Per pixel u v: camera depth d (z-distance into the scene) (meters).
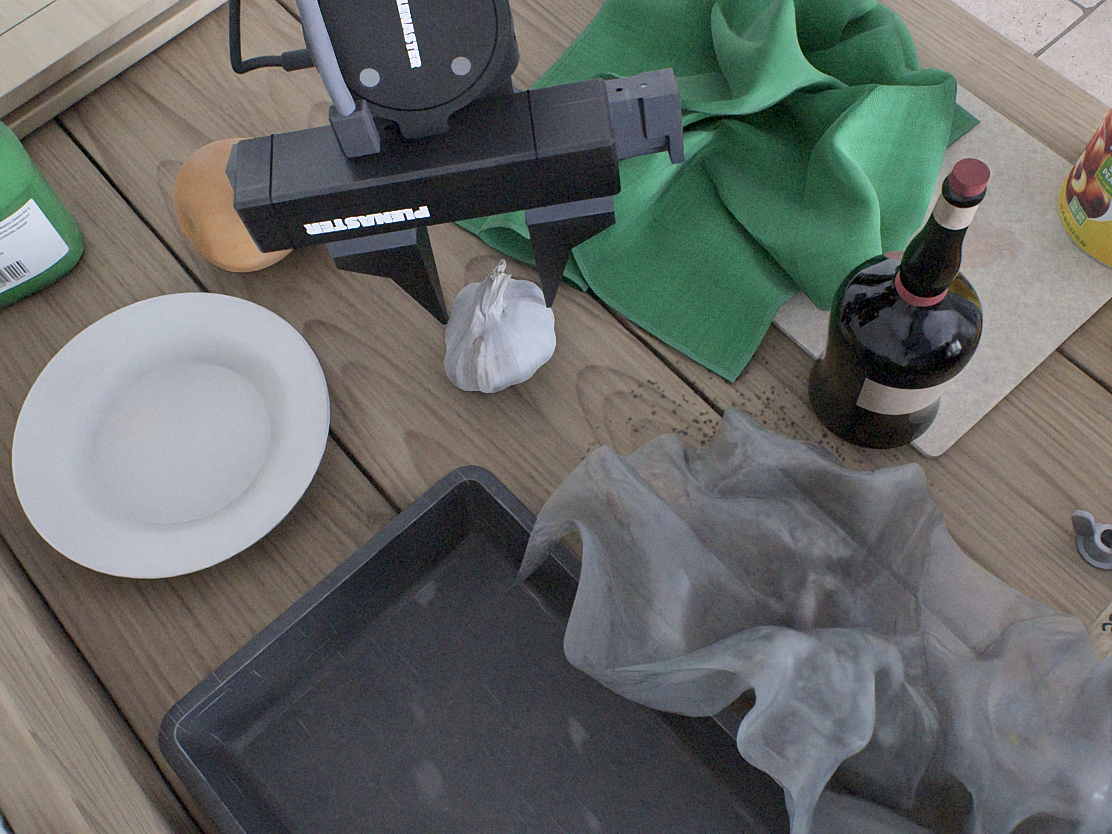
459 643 0.469
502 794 0.441
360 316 0.548
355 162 0.341
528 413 0.521
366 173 0.338
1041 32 1.790
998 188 0.566
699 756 0.442
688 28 0.607
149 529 0.487
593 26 0.629
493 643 0.468
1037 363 0.519
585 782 0.442
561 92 0.343
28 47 0.589
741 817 0.434
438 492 0.450
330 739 0.452
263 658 0.426
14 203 0.507
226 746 0.446
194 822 0.446
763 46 0.532
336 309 0.550
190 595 0.485
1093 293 0.536
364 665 0.466
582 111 0.338
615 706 0.455
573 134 0.334
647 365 0.531
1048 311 0.532
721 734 0.409
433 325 0.544
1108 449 0.504
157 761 0.454
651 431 0.515
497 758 0.447
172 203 0.584
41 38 0.592
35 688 0.380
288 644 0.434
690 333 0.533
